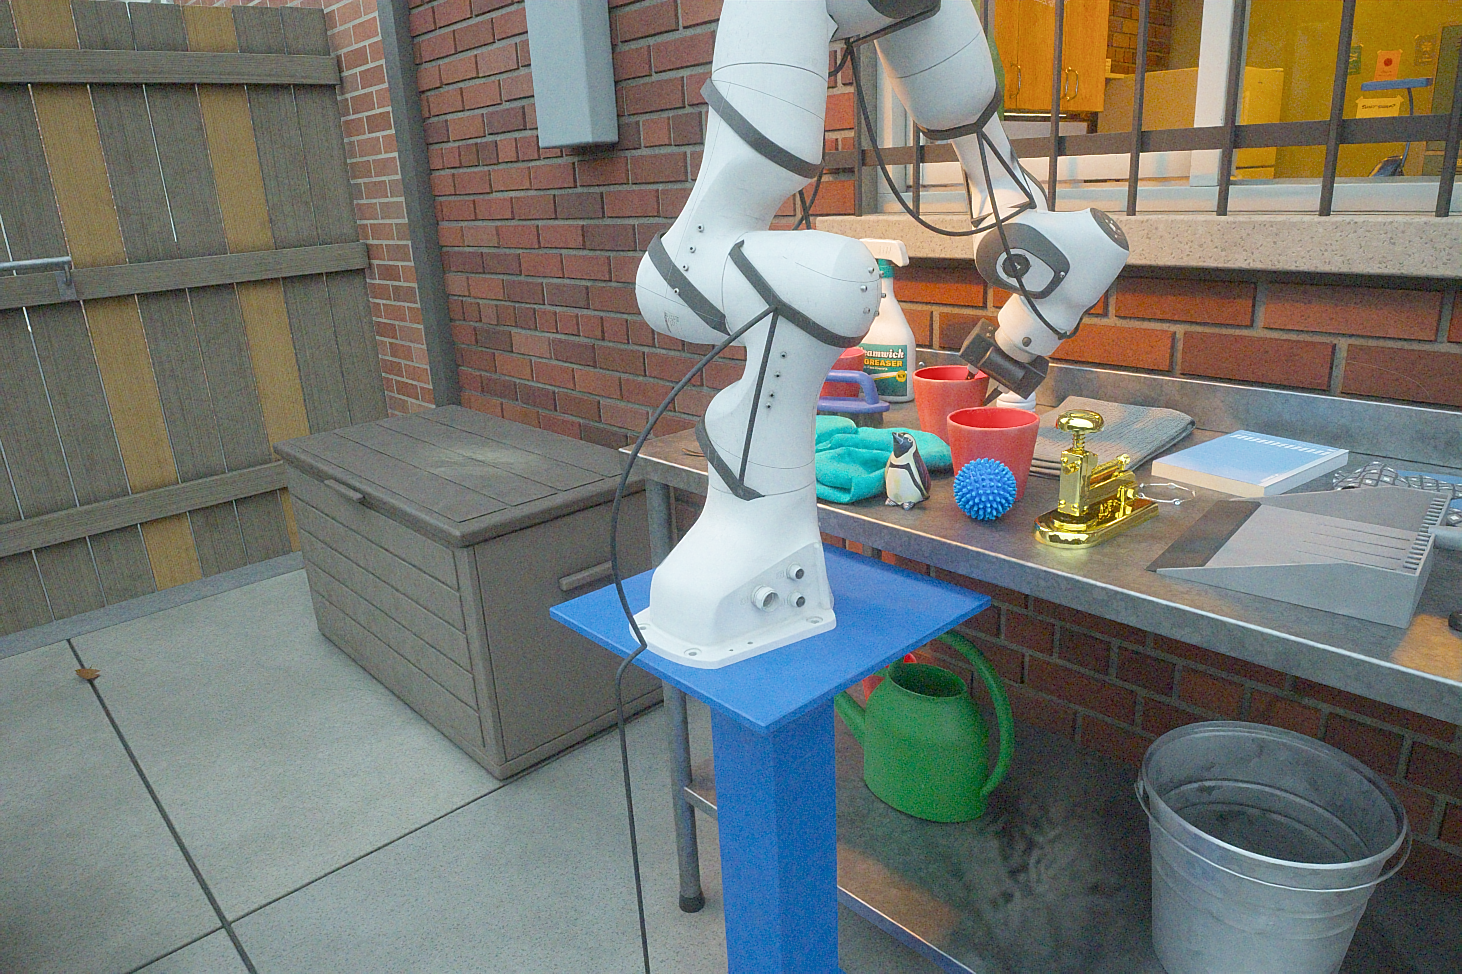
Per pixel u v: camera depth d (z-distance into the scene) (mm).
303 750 2191
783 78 830
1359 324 1185
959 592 1010
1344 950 1047
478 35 2493
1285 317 1247
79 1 2570
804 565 937
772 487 913
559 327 2556
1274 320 1258
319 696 2429
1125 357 1425
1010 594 1693
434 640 2079
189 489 2994
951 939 1222
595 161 2258
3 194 2543
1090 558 926
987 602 994
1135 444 1221
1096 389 1446
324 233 3162
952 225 1535
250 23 2879
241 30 2865
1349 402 1194
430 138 2820
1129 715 1575
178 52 2732
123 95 2689
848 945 1555
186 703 2423
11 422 2660
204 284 2907
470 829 1891
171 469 2979
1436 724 1231
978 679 1794
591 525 2054
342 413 3327
